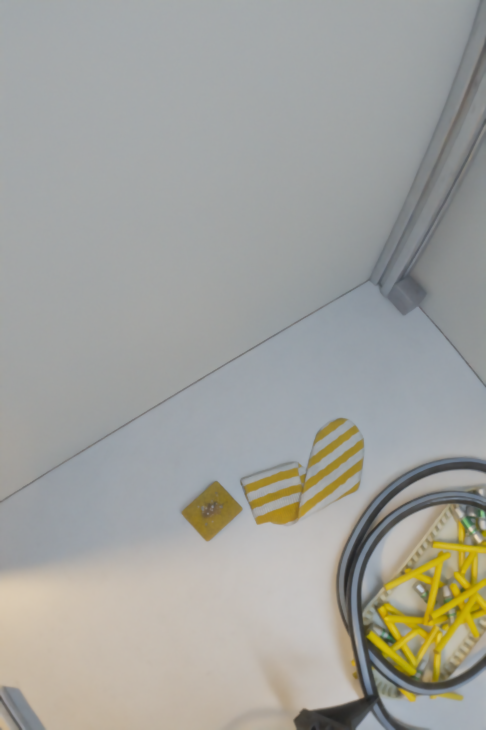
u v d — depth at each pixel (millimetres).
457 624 317
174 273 288
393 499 429
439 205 366
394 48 190
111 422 441
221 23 134
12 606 378
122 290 269
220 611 384
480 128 266
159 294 299
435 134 305
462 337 483
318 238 367
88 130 152
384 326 521
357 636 319
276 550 411
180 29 128
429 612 347
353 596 345
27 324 235
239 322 424
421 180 359
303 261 390
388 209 396
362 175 312
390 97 236
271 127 213
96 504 431
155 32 124
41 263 203
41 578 394
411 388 484
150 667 357
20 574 395
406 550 405
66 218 189
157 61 139
